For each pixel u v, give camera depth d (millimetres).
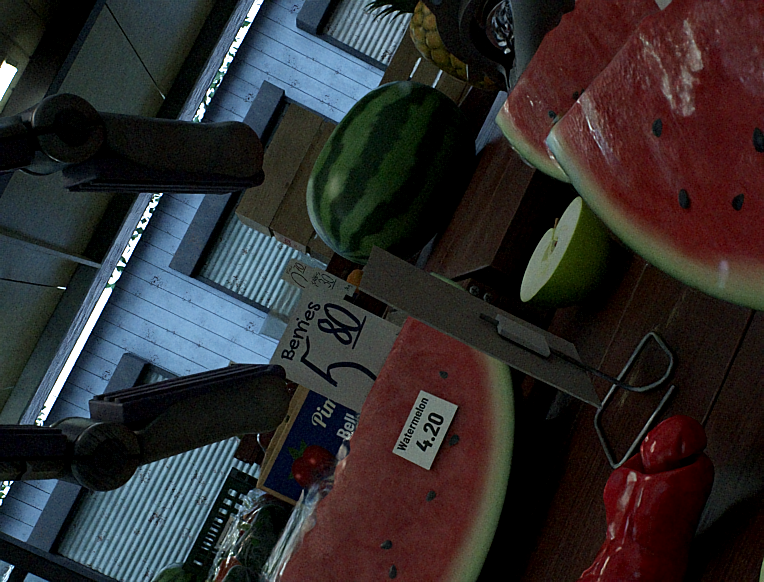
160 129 147
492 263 636
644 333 441
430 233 1081
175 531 6765
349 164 1029
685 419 286
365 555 479
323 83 7088
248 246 6925
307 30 7024
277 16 7066
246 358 6911
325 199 1044
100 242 4370
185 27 4190
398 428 499
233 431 156
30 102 2742
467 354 495
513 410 468
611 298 517
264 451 2226
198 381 152
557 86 527
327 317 629
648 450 288
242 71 7013
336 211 1037
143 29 3634
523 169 693
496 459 462
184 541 6766
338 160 1040
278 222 2485
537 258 572
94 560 6686
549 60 524
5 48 2573
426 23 1013
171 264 6683
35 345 4310
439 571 453
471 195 962
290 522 770
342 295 2171
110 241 4376
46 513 6495
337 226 1047
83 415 6750
